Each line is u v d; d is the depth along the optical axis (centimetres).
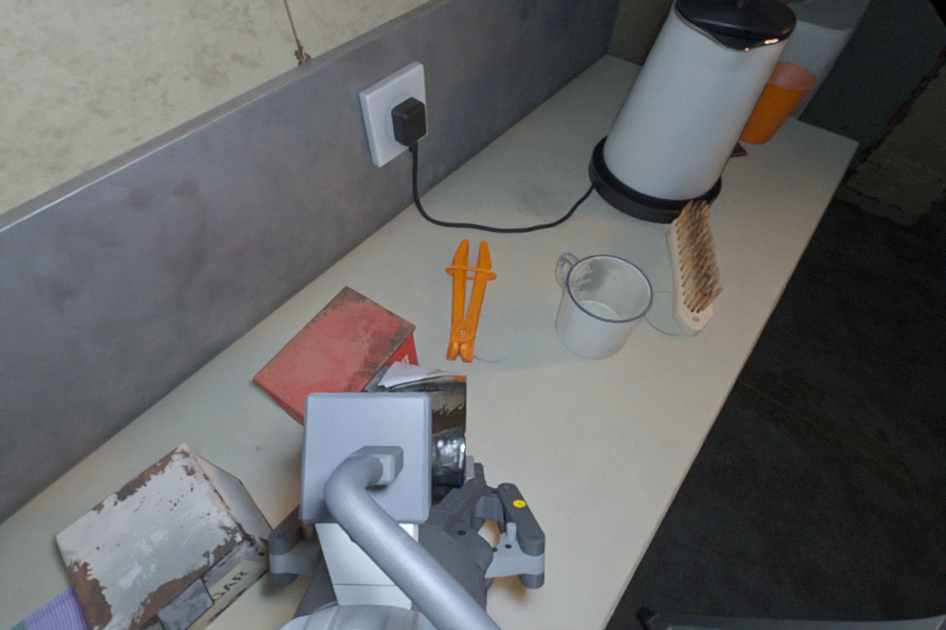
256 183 39.4
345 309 40.3
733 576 109.9
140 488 30.3
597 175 58.7
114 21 27.3
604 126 69.7
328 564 12.7
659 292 51.1
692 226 50.6
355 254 55.1
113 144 30.8
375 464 9.4
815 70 75.2
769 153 65.4
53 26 25.3
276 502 38.8
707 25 42.4
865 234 174.7
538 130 69.3
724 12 41.7
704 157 50.2
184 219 36.0
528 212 58.9
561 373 45.5
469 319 47.5
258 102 35.5
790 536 114.7
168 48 30.2
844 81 158.6
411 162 55.0
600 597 34.5
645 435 41.7
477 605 7.1
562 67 72.0
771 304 50.0
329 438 12.1
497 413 43.2
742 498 120.1
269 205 41.8
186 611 26.5
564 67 72.5
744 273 52.6
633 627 104.4
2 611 34.5
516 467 40.2
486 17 51.1
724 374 45.1
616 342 43.3
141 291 36.5
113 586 27.1
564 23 65.1
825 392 137.1
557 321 46.9
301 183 43.4
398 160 52.8
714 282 45.3
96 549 28.2
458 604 6.9
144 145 31.9
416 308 50.3
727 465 125.1
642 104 50.0
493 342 47.7
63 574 36.0
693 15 42.1
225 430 42.6
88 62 27.4
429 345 47.6
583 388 44.5
